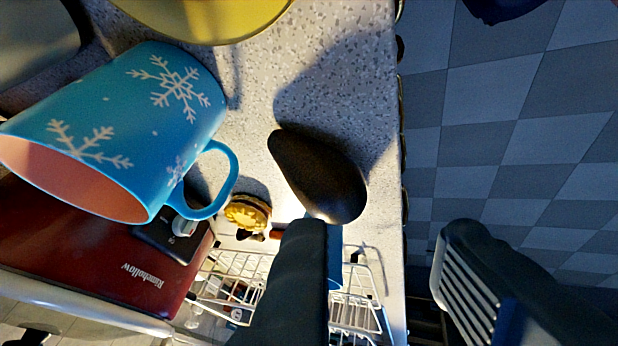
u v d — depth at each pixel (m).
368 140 0.228
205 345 0.792
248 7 0.150
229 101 0.232
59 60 0.197
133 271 0.281
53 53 0.184
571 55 0.882
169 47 0.195
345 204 0.207
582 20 0.806
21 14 0.158
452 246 0.105
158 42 0.197
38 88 0.283
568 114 1.034
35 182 0.174
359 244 0.395
